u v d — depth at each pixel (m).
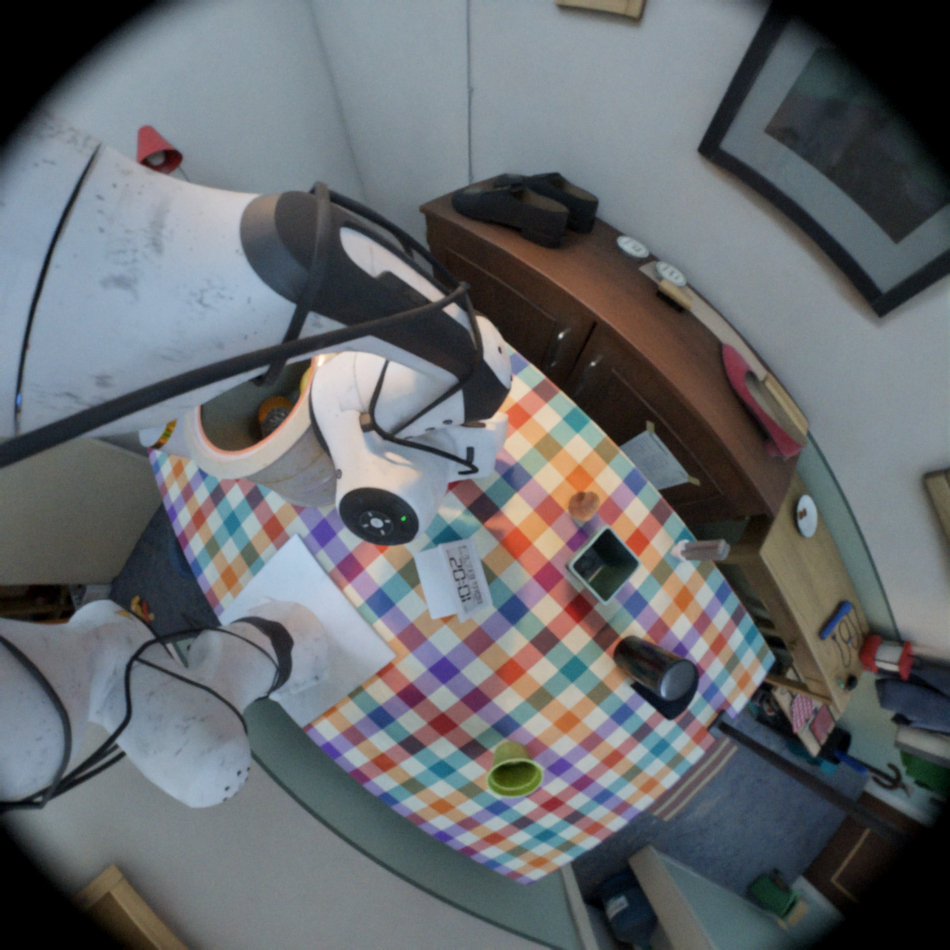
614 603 0.510
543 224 0.468
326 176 0.881
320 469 0.437
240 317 0.078
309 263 0.080
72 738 0.059
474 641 0.503
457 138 0.563
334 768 0.486
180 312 0.061
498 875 0.411
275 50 0.297
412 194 0.914
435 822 0.418
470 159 0.617
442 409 0.242
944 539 0.194
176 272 0.054
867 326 0.219
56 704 0.057
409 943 0.170
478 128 0.497
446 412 0.246
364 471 0.242
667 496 0.710
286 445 0.327
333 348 0.122
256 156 0.598
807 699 0.683
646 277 0.506
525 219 0.478
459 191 0.527
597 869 0.893
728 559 0.648
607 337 0.517
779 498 0.414
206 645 0.267
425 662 0.496
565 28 0.176
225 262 0.065
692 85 0.165
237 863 0.162
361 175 0.965
